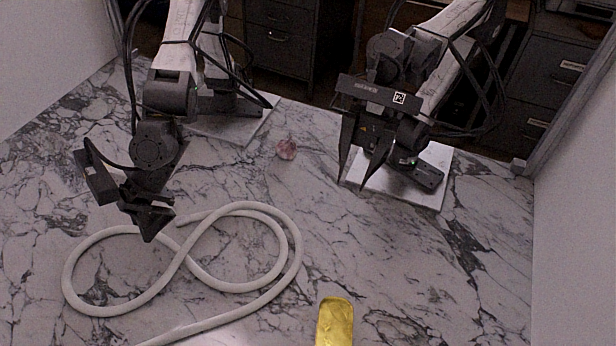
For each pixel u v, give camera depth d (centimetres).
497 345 75.5
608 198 65.4
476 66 267.9
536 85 193.2
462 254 88.3
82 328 74.1
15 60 101.0
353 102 249.9
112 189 60.7
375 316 78.1
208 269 83.1
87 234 87.3
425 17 161.4
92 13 118.2
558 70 185.0
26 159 100.8
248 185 98.5
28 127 108.4
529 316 79.6
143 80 124.4
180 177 99.2
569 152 87.3
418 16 162.1
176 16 70.1
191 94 67.0
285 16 217.3
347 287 81.9
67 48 114.0
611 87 77.4
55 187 95.4
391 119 64.4
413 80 72.2
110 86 121.7
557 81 184.2
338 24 248.1
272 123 113.9
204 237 88.1
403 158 99.2
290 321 76.7
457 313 79.3
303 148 107.9
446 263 86.6
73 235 87.0
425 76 71.9
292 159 105.0
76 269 81.8
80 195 94.1
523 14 174.1
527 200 99.4
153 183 68.9
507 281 84.4
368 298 80.5
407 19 164.8
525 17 172.4
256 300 77.5
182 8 70.5
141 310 76.8
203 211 90.5
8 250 83.9
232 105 111.9
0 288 78.4
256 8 221.4
